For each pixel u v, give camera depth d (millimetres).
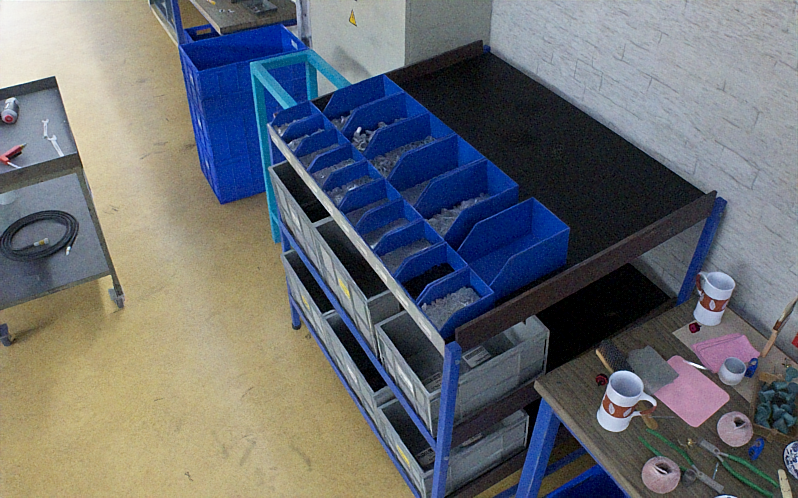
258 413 2637
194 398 2682
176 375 2771
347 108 2321
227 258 3361
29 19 5971
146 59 5222
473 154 1957
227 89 3321
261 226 3567
